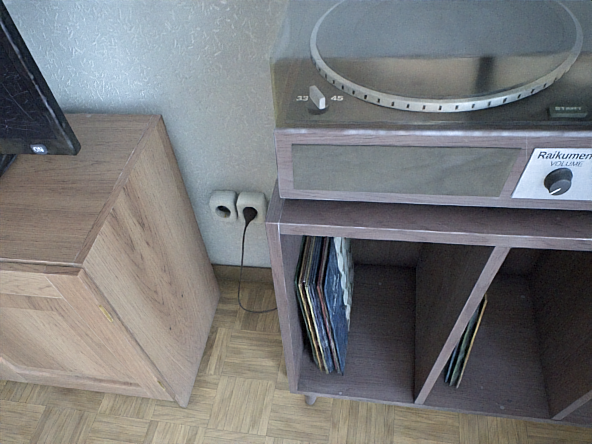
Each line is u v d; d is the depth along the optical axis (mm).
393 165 442
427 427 1018
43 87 576
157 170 807
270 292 1272
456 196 464
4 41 521
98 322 727
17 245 650
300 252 723
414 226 483
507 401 878
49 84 857
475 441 990
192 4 692
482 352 940
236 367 1152
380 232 491
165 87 821
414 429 1018
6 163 752
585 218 465
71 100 879
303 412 1068
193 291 1062
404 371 935
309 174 469
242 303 1261
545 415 855
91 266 637
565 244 461
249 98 811
